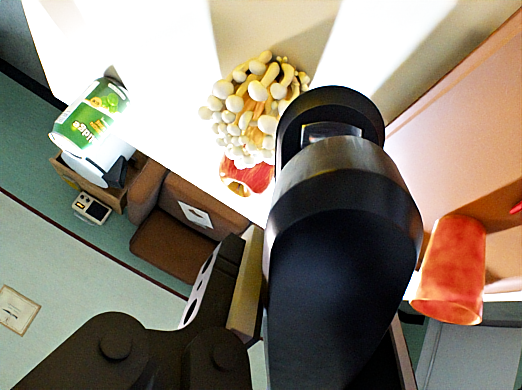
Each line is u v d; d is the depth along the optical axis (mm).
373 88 247
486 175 259
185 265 2200
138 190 1652
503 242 323
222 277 74
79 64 420
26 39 1854
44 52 433
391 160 58
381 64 226
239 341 58
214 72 317
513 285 370
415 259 51
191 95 369
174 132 469
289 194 53
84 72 433
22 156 2198
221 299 69
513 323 2178
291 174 57
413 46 202
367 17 200
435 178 295
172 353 54
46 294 2041
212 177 549
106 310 2164
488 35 170
